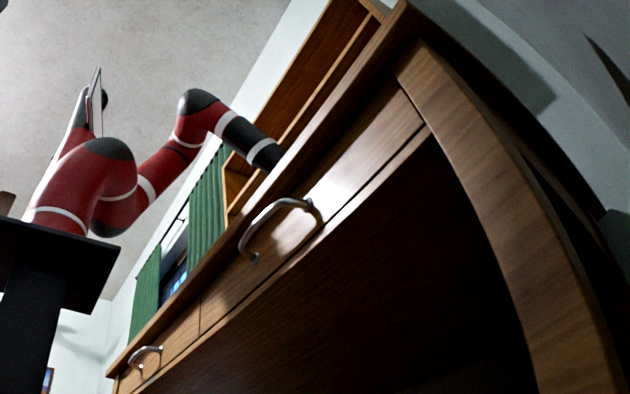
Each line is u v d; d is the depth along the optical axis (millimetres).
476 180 218
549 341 144
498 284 398
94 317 4676
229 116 995
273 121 1463
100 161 822
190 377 837
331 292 503
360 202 369
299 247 469
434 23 272
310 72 1244
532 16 249
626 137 231
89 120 917
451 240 368
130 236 3770
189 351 741
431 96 269
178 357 787
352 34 1071
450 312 474
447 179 308
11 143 3073
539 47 380
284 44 1773
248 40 2022
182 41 2131
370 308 513
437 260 400
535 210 164
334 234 415
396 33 298
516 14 324
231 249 646
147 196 1078
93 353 4456
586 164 366
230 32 2010
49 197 767
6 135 3011
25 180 3399
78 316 4637
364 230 397
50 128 2888
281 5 1789
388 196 350
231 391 868
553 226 150
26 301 667
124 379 1133
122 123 2737
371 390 747
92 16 2104
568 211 266
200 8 1932
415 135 299
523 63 492
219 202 2071
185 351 760
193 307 777
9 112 2818
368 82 355
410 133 302
